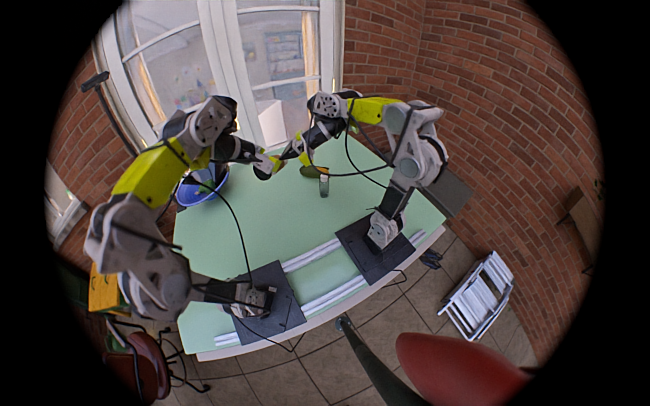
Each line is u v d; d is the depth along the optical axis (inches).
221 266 16.88
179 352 16.05
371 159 31.52
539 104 10.04
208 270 16.26
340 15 19.69
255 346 10.92
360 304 35.96
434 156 6.77
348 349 27.60
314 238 20.10
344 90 12.10
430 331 27.82
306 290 15.64
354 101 8.97
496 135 24.71
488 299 25.53
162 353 10.75
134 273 2.11
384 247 15.05
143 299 2.23
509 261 26.95
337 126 12.98
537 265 16.41
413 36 27.37
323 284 16.12
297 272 17.06
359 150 33.75
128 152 15.86
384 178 27.65
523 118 15.75
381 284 15.91
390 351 26.05
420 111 5.93
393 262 16.24
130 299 2.00
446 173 40.91
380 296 37.04
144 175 3.07
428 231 20.10
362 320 32.90
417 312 32.51
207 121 5.95
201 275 5.62
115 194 2.59
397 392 3.56
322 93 10.68
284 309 12.78
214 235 19.88
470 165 35.69
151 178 3.38
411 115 6.22
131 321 17.95
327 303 13.75
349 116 9.80
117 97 8.76
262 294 11.53
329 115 11.46
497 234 31.30
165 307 2.81
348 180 27.30
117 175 15.79
